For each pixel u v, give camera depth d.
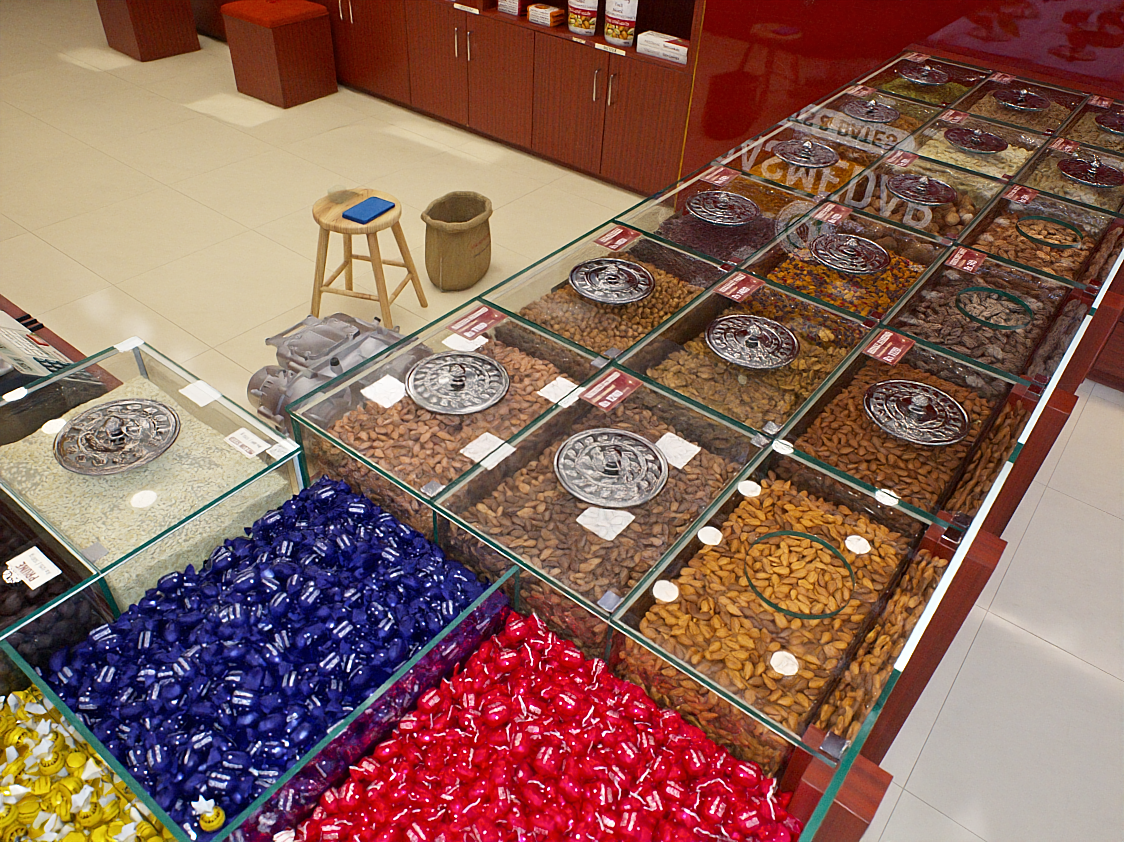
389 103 4.778
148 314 3.042
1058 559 2.366
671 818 0.885
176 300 3.121
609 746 0.938
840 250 1.709
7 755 0.908
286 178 3.962
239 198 3.779
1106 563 2.364
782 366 1.395
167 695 0.948
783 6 3.148
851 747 0.663
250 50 4.530
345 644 0.982
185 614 1.020
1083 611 2.227
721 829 0.882
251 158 4.111
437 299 3.225
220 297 3.153
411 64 4.471
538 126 4.148
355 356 2.514
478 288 3.303
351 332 2.562
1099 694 2.033
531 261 3.489
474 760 0.912
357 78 4.787
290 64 4.525
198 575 1.125
